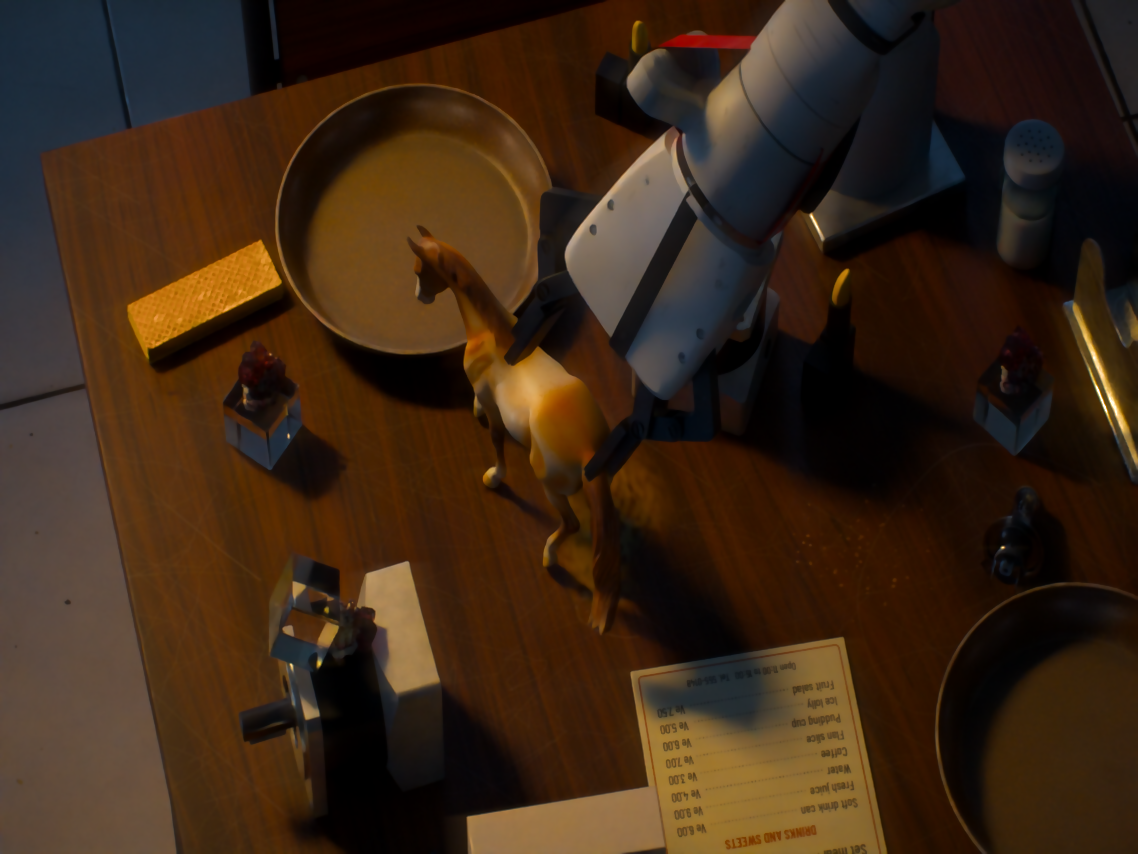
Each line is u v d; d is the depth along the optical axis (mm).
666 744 2258
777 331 2438
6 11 3643
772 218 2003
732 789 2240
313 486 2367
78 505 3308
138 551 2337
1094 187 2514
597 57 2576
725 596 2322
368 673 2187
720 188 1992
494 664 2292
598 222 2050
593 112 2547
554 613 2314
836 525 2353
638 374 2060
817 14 1943
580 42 2583
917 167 2504
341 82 2560
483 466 2377
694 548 2342
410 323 2434
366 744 2194
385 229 2479
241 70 3602
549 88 2559
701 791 2239
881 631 2308
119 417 2396
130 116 3567
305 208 2483
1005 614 2285
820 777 2246
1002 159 2527
